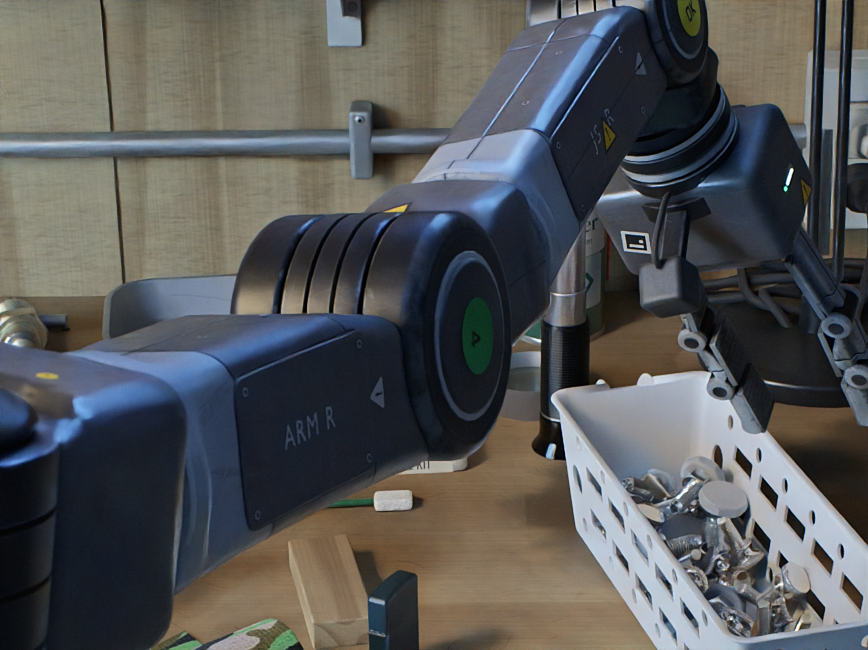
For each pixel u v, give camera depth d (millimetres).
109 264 1906
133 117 1850
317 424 915
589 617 1485
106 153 1842
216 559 857
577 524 1566
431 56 1819
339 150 1833
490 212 1061
